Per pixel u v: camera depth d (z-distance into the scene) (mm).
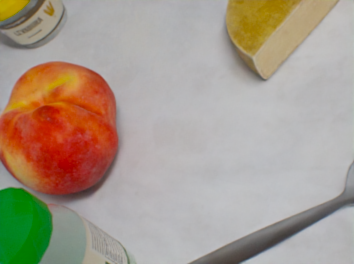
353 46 377
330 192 331
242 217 348
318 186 336
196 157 388
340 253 310
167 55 454
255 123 380
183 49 449
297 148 356
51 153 359
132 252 371
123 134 431
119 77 466
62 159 361
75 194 421
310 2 382
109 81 469
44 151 359
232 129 386
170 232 366
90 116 372
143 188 395
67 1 560
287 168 352
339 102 359
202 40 445
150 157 407
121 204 396
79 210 411
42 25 518
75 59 506
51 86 382
